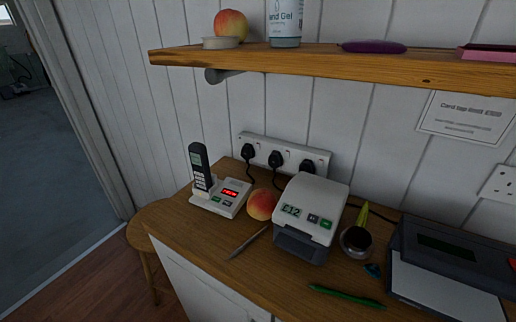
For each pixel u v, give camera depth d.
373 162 0.538
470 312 0.328
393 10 0.385
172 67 0.758
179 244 0.486
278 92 0.588
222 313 0.554
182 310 1.129
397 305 0.360
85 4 0.858
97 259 1.397
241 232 0.513
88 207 1.830
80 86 1.175
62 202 1.889
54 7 1.001
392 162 0.512
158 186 1.289
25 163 2.504
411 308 0.355
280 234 0.431
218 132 0.788
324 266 0.431
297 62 0.301
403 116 0.455
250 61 0.339
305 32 0.482
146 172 1.296
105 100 1.151
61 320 1.080
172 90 0.815
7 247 1.474
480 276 0.299
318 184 0.465
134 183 1.487
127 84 0.962
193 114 0.815
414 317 0.343
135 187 1.513
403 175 0.512
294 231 0.400
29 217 1.731
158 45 0.744
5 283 1.246
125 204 1.616
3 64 5.290
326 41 0.468
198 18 0.610
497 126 0.375
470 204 0.460
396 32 0.396
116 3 0.758
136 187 1.502
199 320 0.754
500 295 0.287
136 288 1.232
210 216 0.559
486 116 0.377
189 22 0.632
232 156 0.811
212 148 0.848
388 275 0.393
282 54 0.307
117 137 1.286
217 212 0.556
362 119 0.505
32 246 1.483
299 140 0.624
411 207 0.537
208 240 0.495
